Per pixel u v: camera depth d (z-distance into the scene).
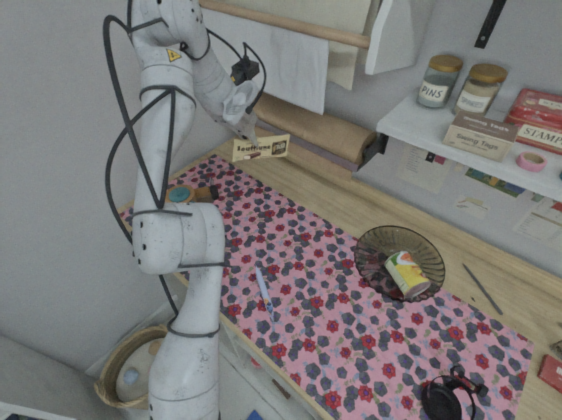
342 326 0.775
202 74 0.478
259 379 1.412
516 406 0.650
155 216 0.338
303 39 0.658
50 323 1.142
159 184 0.352
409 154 0.897
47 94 0.796
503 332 0.757
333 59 0.703
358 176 1.091
